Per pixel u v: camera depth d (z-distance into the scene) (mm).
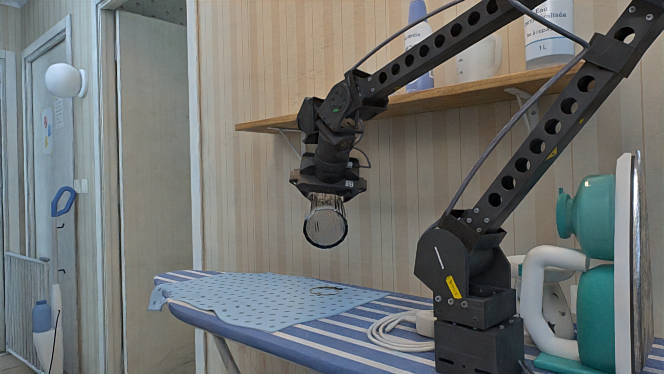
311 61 1212
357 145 1108
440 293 563
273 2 1315
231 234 1471
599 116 754
